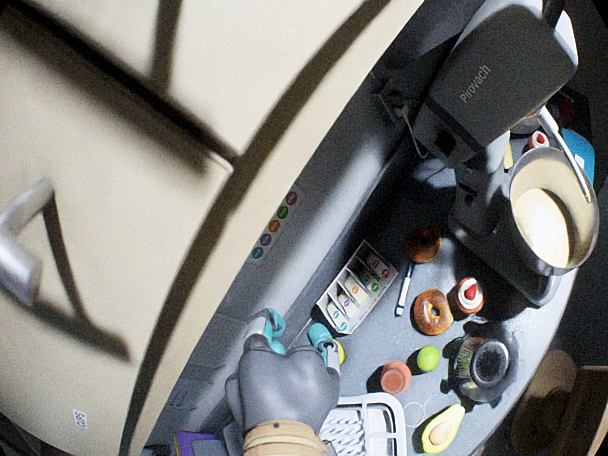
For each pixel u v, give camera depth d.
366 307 0.535
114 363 0.077
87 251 0.056
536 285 0.250
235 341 0.595
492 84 0.138
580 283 0.418
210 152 0.071
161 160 0.063
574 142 0.181
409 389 0.401
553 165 0.200
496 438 0.505
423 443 0.289
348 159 0.537
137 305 0.076
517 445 0.307
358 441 0.384
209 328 0.525
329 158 0.507
